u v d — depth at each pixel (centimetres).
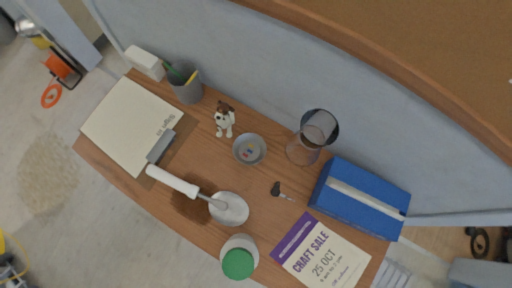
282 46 34.0
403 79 23.6
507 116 17.9
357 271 48.5
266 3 25.2
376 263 49.3
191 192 51.1
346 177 48.0
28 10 94.8
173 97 61.2
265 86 47.6
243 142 57.3
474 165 29.1
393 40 20.9
